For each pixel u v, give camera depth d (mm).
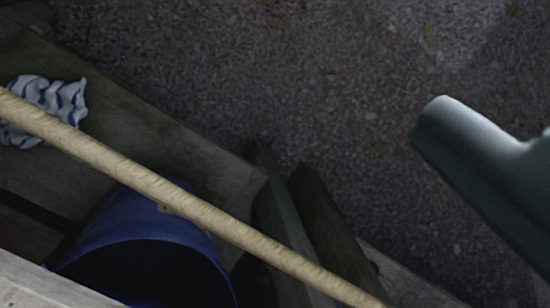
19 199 958
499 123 1324
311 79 1129
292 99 1123
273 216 791
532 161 55
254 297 1139
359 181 1200
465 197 61
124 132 813
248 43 1077
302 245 718
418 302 959
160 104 1028
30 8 853
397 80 1205
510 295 1395
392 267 932
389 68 1198
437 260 1300
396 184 1236
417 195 1260
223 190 878
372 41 1176
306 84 1131
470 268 1339
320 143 1156
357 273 741
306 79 1130
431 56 1234
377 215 1226
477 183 60
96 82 791
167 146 838
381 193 1224
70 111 767
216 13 1048
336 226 868
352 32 1156
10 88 736
